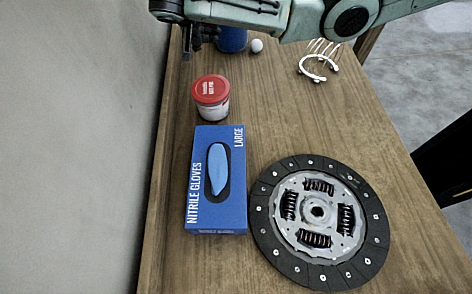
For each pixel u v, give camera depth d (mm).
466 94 1707
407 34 2111
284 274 423
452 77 1802
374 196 485
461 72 1821
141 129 497
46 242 232
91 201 307
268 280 433
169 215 512
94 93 332
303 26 445
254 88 696
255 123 627
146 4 589
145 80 543
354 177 510
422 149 949
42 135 236
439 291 409
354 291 415
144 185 490
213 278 441
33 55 234
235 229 429
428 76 1826
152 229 420
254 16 427
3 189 194
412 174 520
